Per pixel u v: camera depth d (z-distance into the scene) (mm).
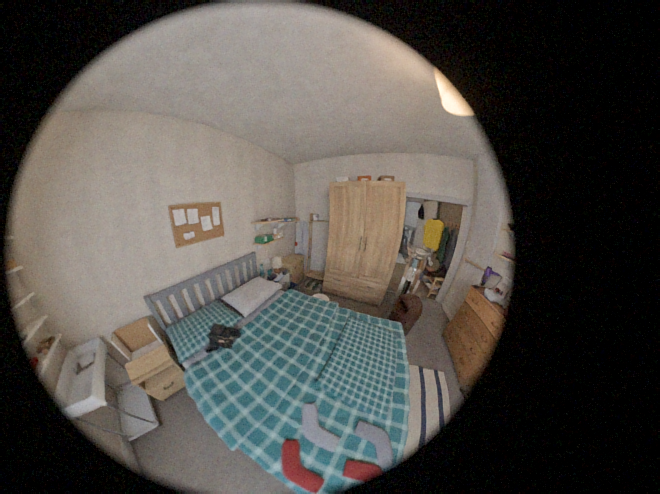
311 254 2764
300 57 251
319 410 342
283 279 1881
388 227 1208
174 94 436
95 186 421
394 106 375
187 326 886
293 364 633
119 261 649
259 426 303
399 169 1140
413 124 432
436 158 624
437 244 1264
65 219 292
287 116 893
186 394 691
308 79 419
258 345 809
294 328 936
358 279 1661
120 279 659
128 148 517
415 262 862
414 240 2270
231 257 1538
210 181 1151
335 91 476
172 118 667
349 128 920
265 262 2040
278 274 1964
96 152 345
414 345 699
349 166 1691
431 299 1129
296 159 2083
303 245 2742
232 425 296
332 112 735
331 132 1083
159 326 917
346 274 1786
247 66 336
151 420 332
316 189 2257
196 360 698
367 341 657
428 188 895
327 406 350
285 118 928
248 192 1577
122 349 535
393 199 1066
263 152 1650
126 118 398
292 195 2517
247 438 242
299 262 2406
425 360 472
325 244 2478
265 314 1123
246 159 1439
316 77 387
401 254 3235
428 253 731
